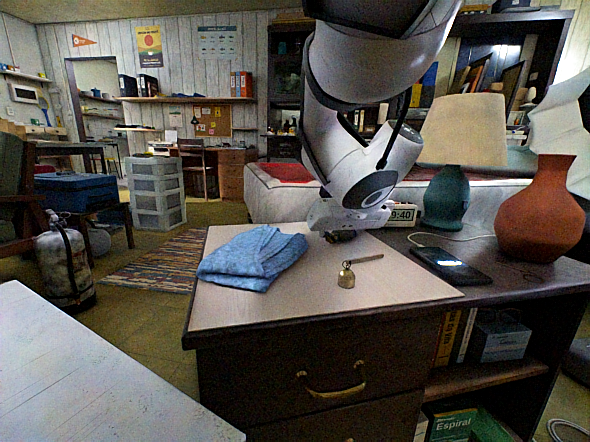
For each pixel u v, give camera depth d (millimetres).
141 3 3377
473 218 1015
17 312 341
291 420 418
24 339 296
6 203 1325
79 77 4876
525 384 672
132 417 217
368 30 169
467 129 639
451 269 494
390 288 434
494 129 633
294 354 381
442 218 756
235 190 3582
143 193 2318
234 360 358
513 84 2873
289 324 347
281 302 386
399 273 488
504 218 579
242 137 3959
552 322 611
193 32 3686
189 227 2553
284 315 357
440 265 510
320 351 391
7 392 234
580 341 992
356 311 376
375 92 223
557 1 2861
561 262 568
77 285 1218
